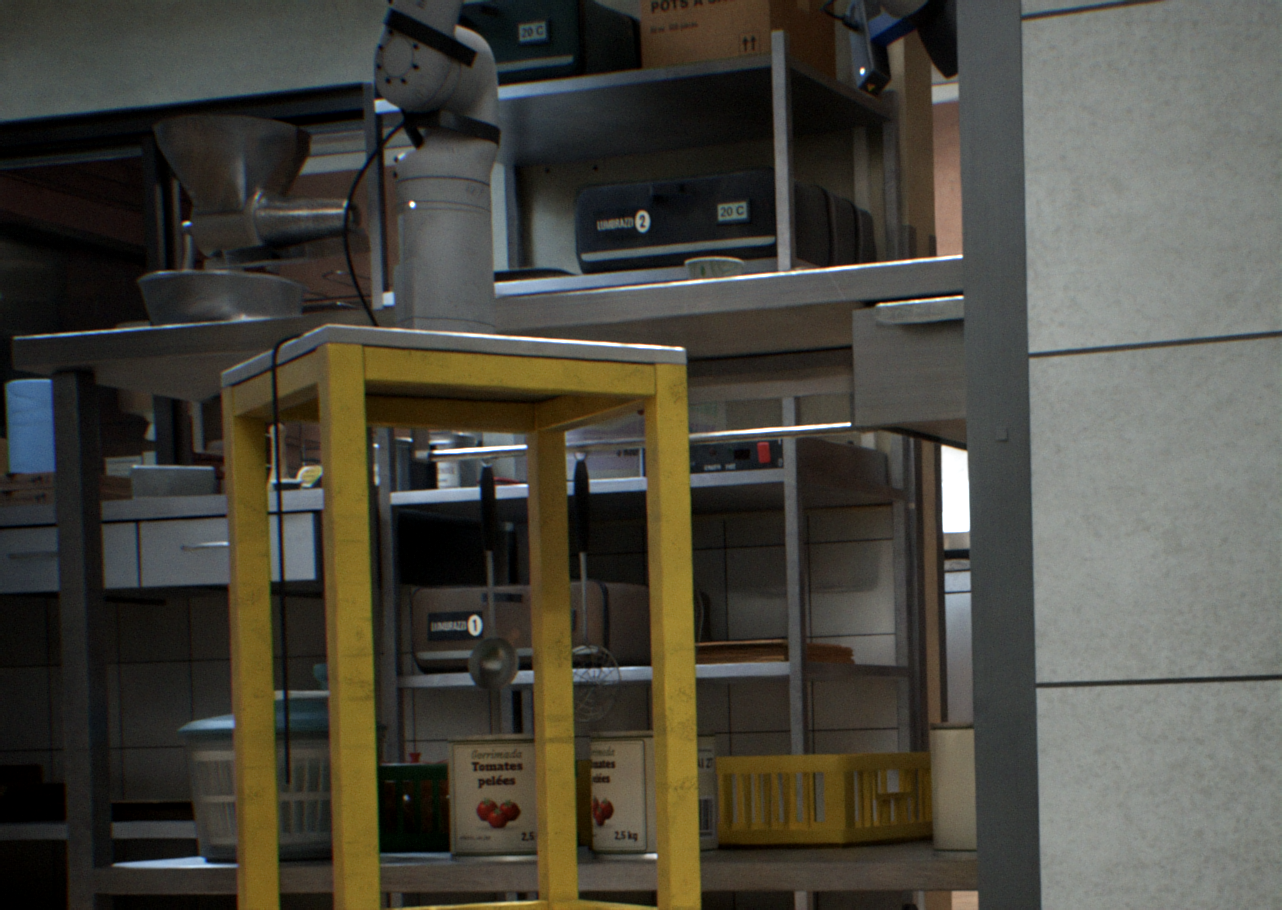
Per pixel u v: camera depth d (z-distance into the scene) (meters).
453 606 5.510
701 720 5.889
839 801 3.423
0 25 6.554
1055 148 1.638
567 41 5.374
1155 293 1.616
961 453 8.471
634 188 5.333
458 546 5.900
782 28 5.348
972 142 1.657
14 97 6.545
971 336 1.659
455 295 2.687
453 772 3.349
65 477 3.475
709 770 3.309
